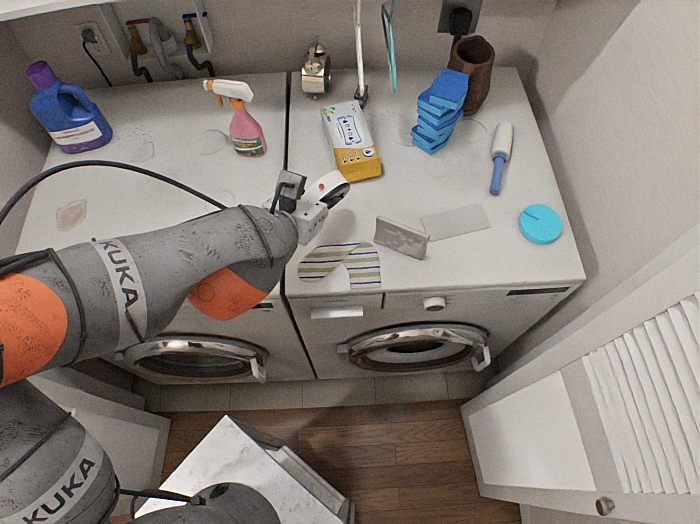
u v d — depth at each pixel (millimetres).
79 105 1047
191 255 522
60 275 412
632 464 684
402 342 1179
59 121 1013
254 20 1175
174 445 1704
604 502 727
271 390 1807
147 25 1149
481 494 1592
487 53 1060
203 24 1115
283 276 1015
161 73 1311
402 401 1788
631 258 926
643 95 838
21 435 392
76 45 1178
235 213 588
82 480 418
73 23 1112
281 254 607
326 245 983
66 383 1255
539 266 973
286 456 1556
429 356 1453
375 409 1774
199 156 1113
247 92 931
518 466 1206
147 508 875
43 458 391
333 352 1413
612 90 945
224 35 1211
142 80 1328
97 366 1552
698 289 504
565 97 1167
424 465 1677
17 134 1154
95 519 424
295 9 1154
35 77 900
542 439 1020
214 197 1056
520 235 1008
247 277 597
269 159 1106
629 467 685
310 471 1544
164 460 1678
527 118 1173
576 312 1184
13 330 349
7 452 377
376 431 1736
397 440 1720
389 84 1227
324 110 1101
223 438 944
